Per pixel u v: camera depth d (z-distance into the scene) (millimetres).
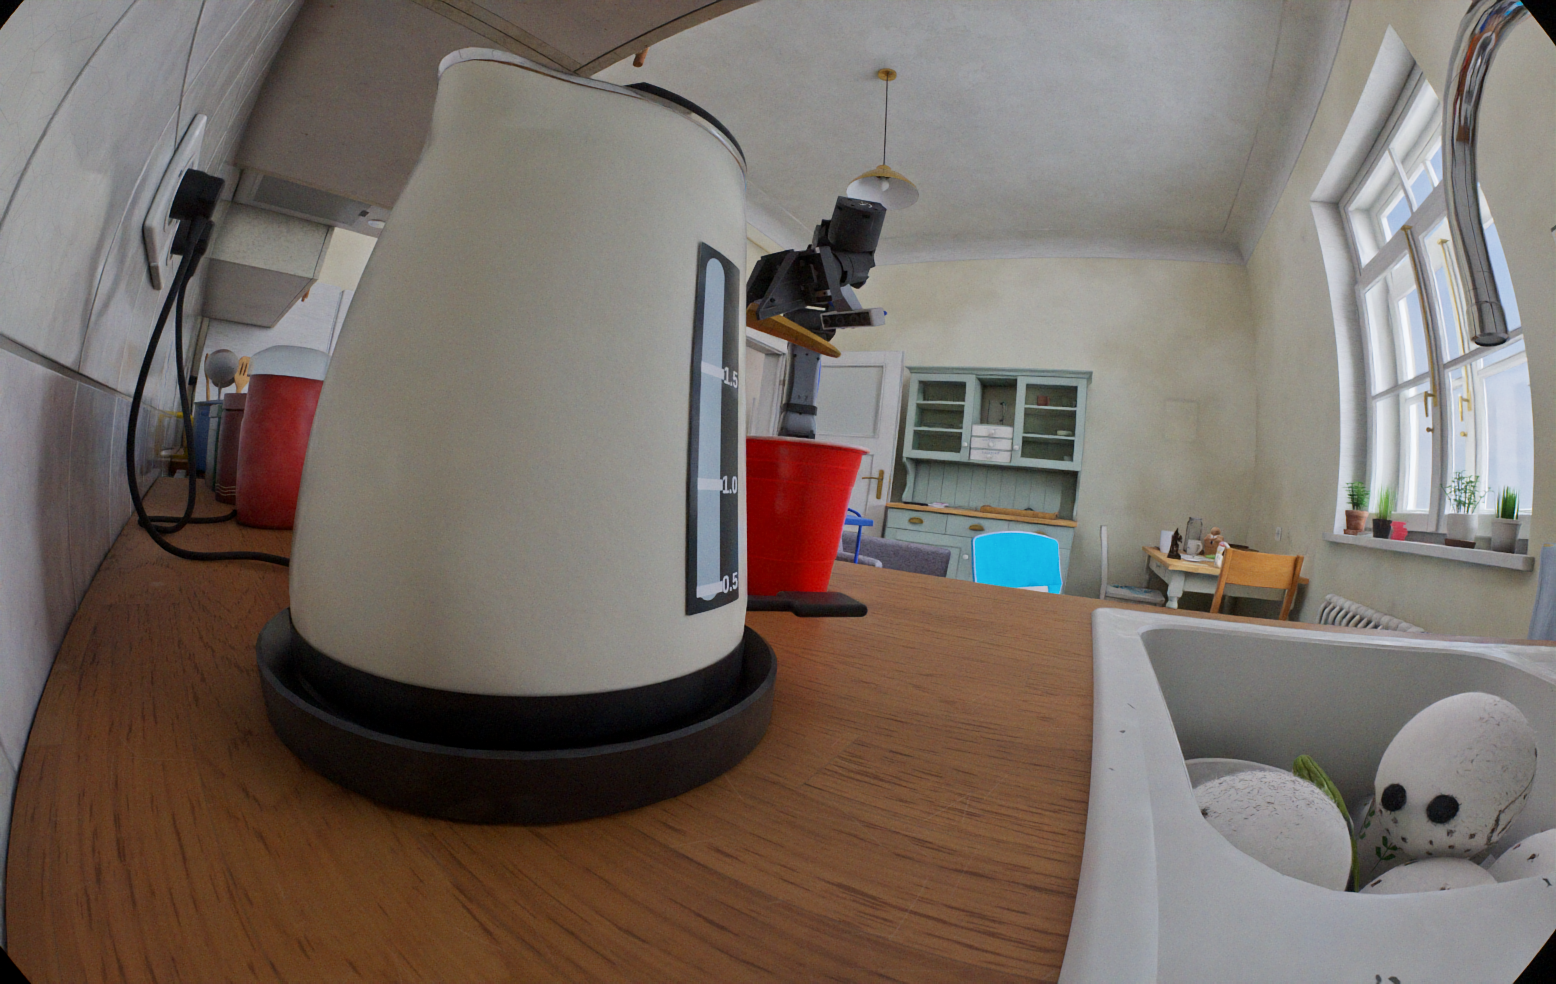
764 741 156
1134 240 3054
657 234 125
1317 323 1677
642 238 123
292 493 351
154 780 57
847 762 145
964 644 281
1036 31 1455
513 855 84
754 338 3802
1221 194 2200
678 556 131
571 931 66
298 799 77
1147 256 3055
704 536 138
